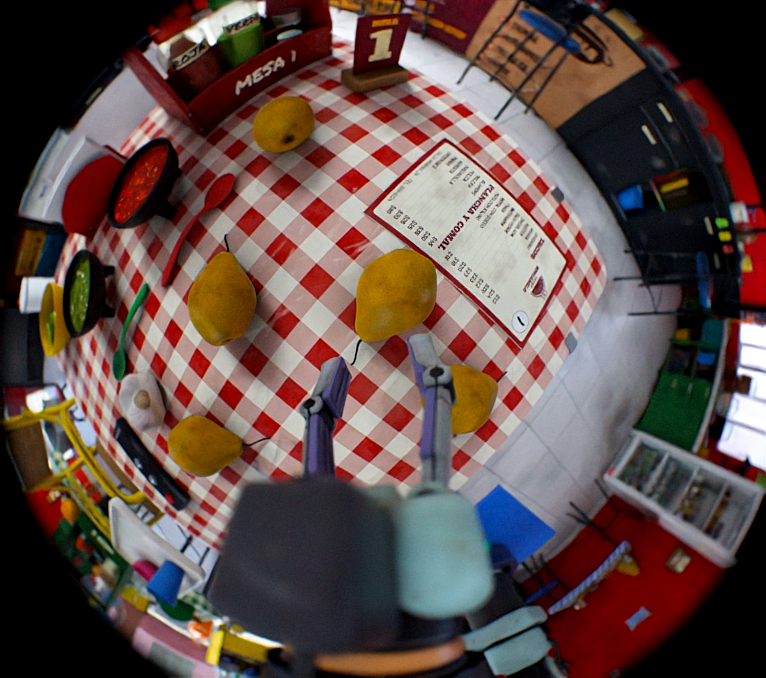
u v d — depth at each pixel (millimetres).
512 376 254
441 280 226
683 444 885
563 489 1367
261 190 182
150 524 289
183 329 184
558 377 1175
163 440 187
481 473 1158
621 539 1052
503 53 606
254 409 208
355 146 192
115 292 152
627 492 1123
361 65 141
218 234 180
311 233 199
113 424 164
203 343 190
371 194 203
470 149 213
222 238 181
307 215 195
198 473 148
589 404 1276
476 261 228
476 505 294
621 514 1053
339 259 207
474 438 256
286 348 208
